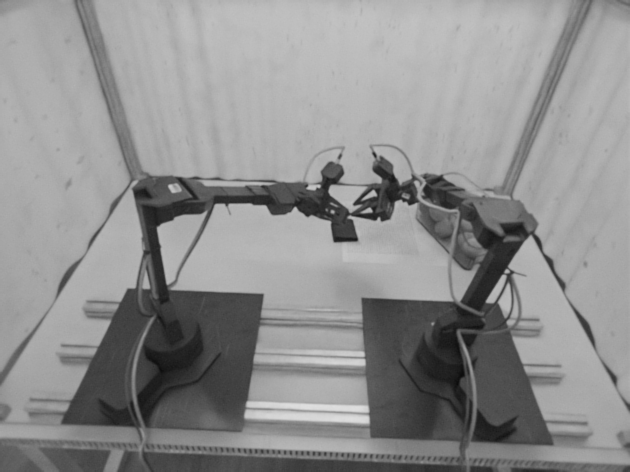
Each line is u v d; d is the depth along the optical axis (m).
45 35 1.113
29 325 1.085
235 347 1.020
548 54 1.310
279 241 1.387
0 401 0.951
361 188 1.633
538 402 0.983
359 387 1.000
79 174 1.284
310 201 0.966
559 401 0.986
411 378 0.966
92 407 0.898
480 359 1.002
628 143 1.026
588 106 1.185
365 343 1.039
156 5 1.262
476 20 1.254
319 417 0.901
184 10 1.269
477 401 0.874
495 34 1.285
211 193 0.791
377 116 1.471
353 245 1.381
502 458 0.888
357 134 1.511
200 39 1.320
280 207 0.893
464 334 0.916
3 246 0.979
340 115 1.472
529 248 1.393
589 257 1.137
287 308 1.124
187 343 0.934
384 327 1.077
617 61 1.082
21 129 1.025
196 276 1.258
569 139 1.264
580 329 1.146
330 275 1.276
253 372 1.022
